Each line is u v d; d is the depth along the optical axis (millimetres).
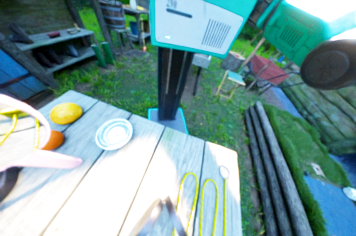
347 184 730
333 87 125
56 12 1109
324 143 1526
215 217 181
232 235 172
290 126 1086
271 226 670
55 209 143
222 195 212
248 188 895
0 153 82
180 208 183
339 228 525
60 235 126
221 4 164
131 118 281
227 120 1408
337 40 106
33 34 1004
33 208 137
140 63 1855
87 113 259
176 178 215
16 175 149
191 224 172
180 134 285
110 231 145
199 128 1199
